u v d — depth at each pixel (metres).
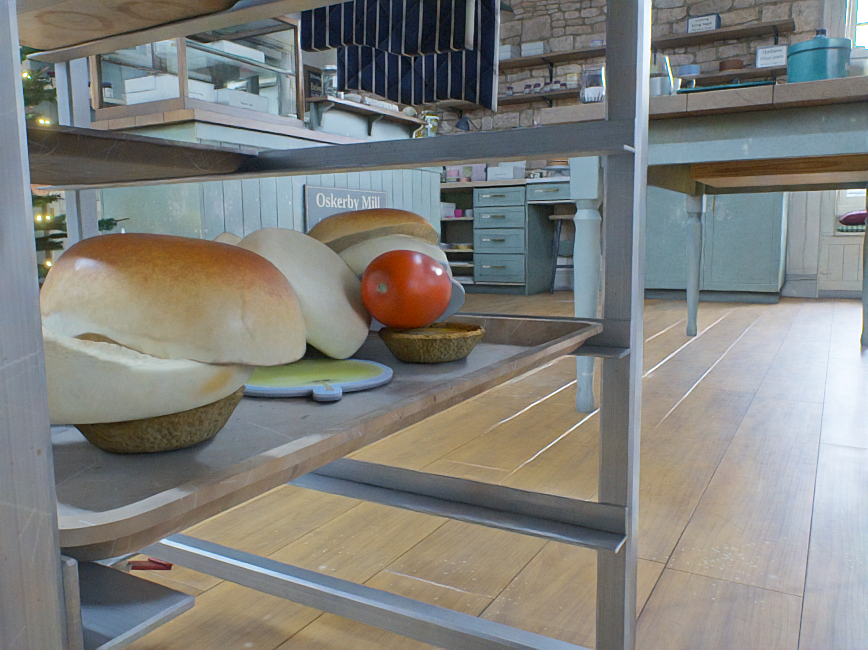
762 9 5.149
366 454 1.583
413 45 0.590
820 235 5.067
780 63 4.990
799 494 1.313
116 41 0.681
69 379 0.208
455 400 0.317
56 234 2.257
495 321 0.524
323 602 0.662
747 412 1.910
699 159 1.709
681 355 2.801
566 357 2.786
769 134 1.629
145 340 0.228
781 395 2.102
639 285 0.493
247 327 0.238
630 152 0.468
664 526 1.177
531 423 1.825
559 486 1.369
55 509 0.130
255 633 0.874
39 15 0.608
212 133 2.510
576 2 5.797
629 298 0.489
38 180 0.672
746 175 2.169
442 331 0.456
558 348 0.401
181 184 2.522
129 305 0.228
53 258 3.801
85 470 0.241
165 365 0.223
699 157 1.708
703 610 0.915
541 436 1.707
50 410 0.212
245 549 1.109
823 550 1.082
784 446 1.605
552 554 1.079
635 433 0.505
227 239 0.435
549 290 5.998
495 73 0.620
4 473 0.119
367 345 0.508
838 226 5.322
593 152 0.466
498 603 0.938
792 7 5.058
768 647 0.832
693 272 3.267
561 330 0.498
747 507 1.254
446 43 0.582
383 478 0.607
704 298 4.973
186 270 0.235
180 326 0.230
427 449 1.614
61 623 0.130
